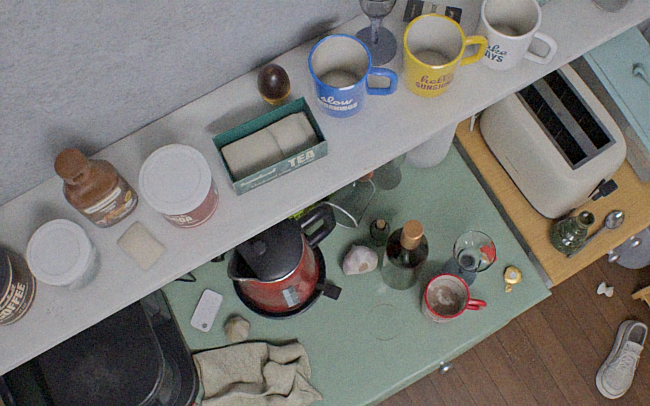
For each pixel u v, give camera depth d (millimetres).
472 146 1467
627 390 2153
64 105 860
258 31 952
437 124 996
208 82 998
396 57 1029
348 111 978
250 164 960
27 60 750
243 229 956
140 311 1093
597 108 1281
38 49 745
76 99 863
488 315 1362
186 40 882
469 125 1481
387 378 1331
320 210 1219
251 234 961
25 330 920
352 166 980
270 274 1171
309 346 1352
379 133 994
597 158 1252
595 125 1278
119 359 1070
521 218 1419
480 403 2155
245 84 1021
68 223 890
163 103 982
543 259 1393
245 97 1015
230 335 1331
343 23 1049
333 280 1390
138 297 940
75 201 852
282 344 1354
